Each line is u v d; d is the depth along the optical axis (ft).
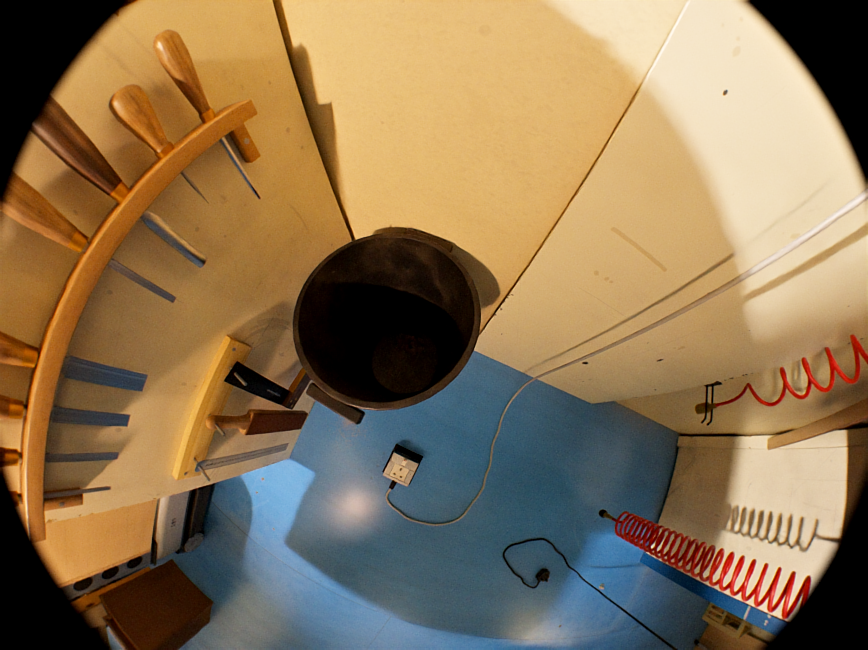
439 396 2.369
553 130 0.525
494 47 0.338
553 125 0.509
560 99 0.417
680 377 1.096
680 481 1.816
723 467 1.256
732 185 0.242
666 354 1.022
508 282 1.460
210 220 0.588
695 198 0.364
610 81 0.288
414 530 1.872
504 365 2.515
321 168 1.017
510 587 1.613
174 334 0.595
